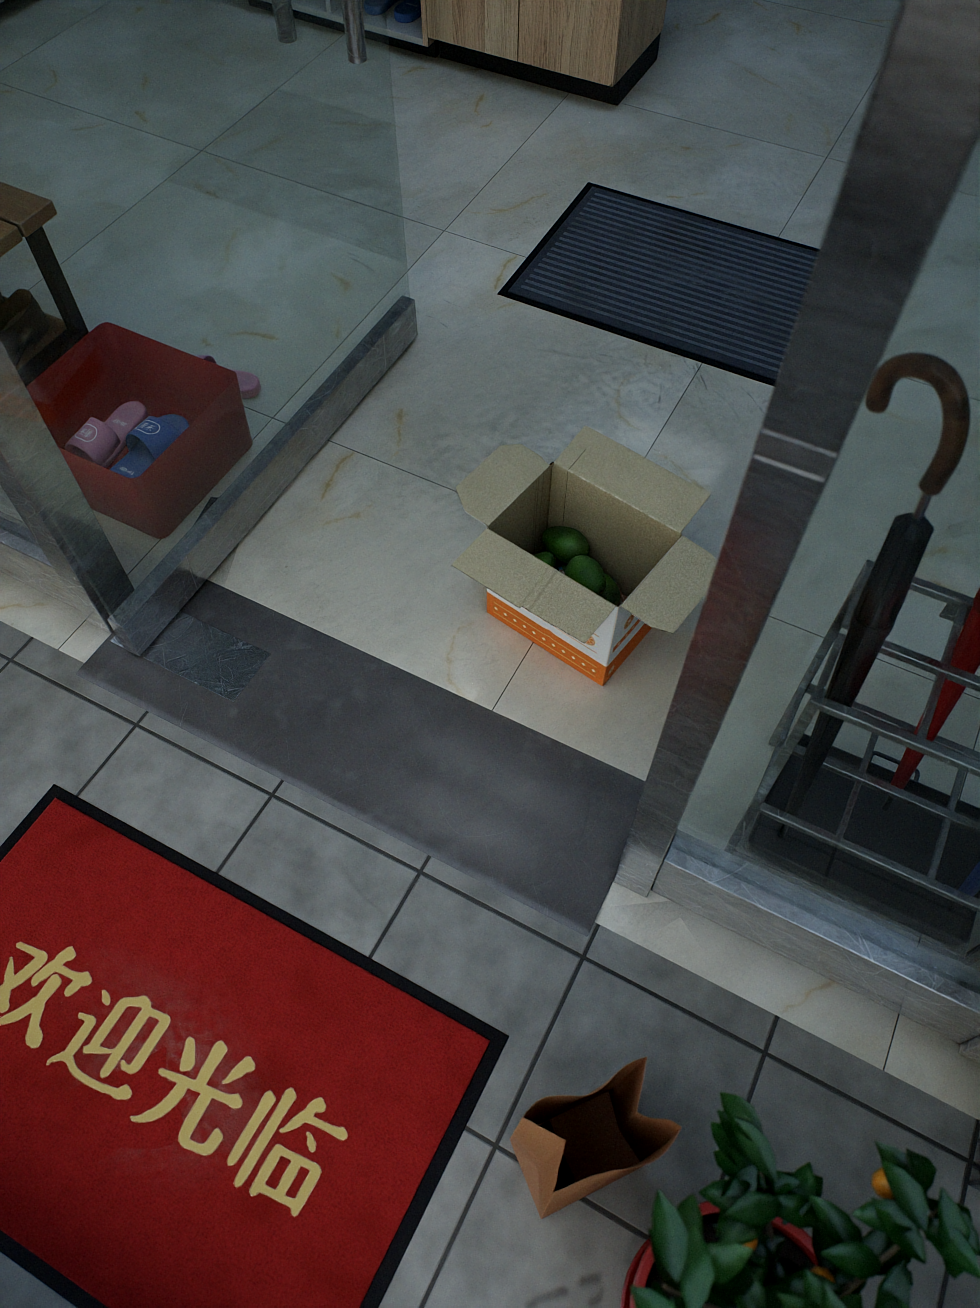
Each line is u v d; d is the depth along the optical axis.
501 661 1.804
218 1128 1.370
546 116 2.839
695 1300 0.739
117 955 1.502
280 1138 1.362
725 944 1.515
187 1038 1.435
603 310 2.351
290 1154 1.351
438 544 1.959
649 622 1.542
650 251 2.479
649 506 1.665
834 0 3.210
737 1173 0.899
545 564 1.599
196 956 1.501
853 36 3.081
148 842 1.607
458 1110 1.385
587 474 1.707
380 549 1.952
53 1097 1.393
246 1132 1.366
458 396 2.197
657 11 2.849
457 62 3.007
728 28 3.115
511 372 2.241
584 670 1.772
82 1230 1.305
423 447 2.109
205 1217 1.311
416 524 1.988
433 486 2.046
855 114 2.835
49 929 1.525
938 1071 1.416
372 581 1.908
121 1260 1.286
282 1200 1.321
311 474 2.065
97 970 1.490
